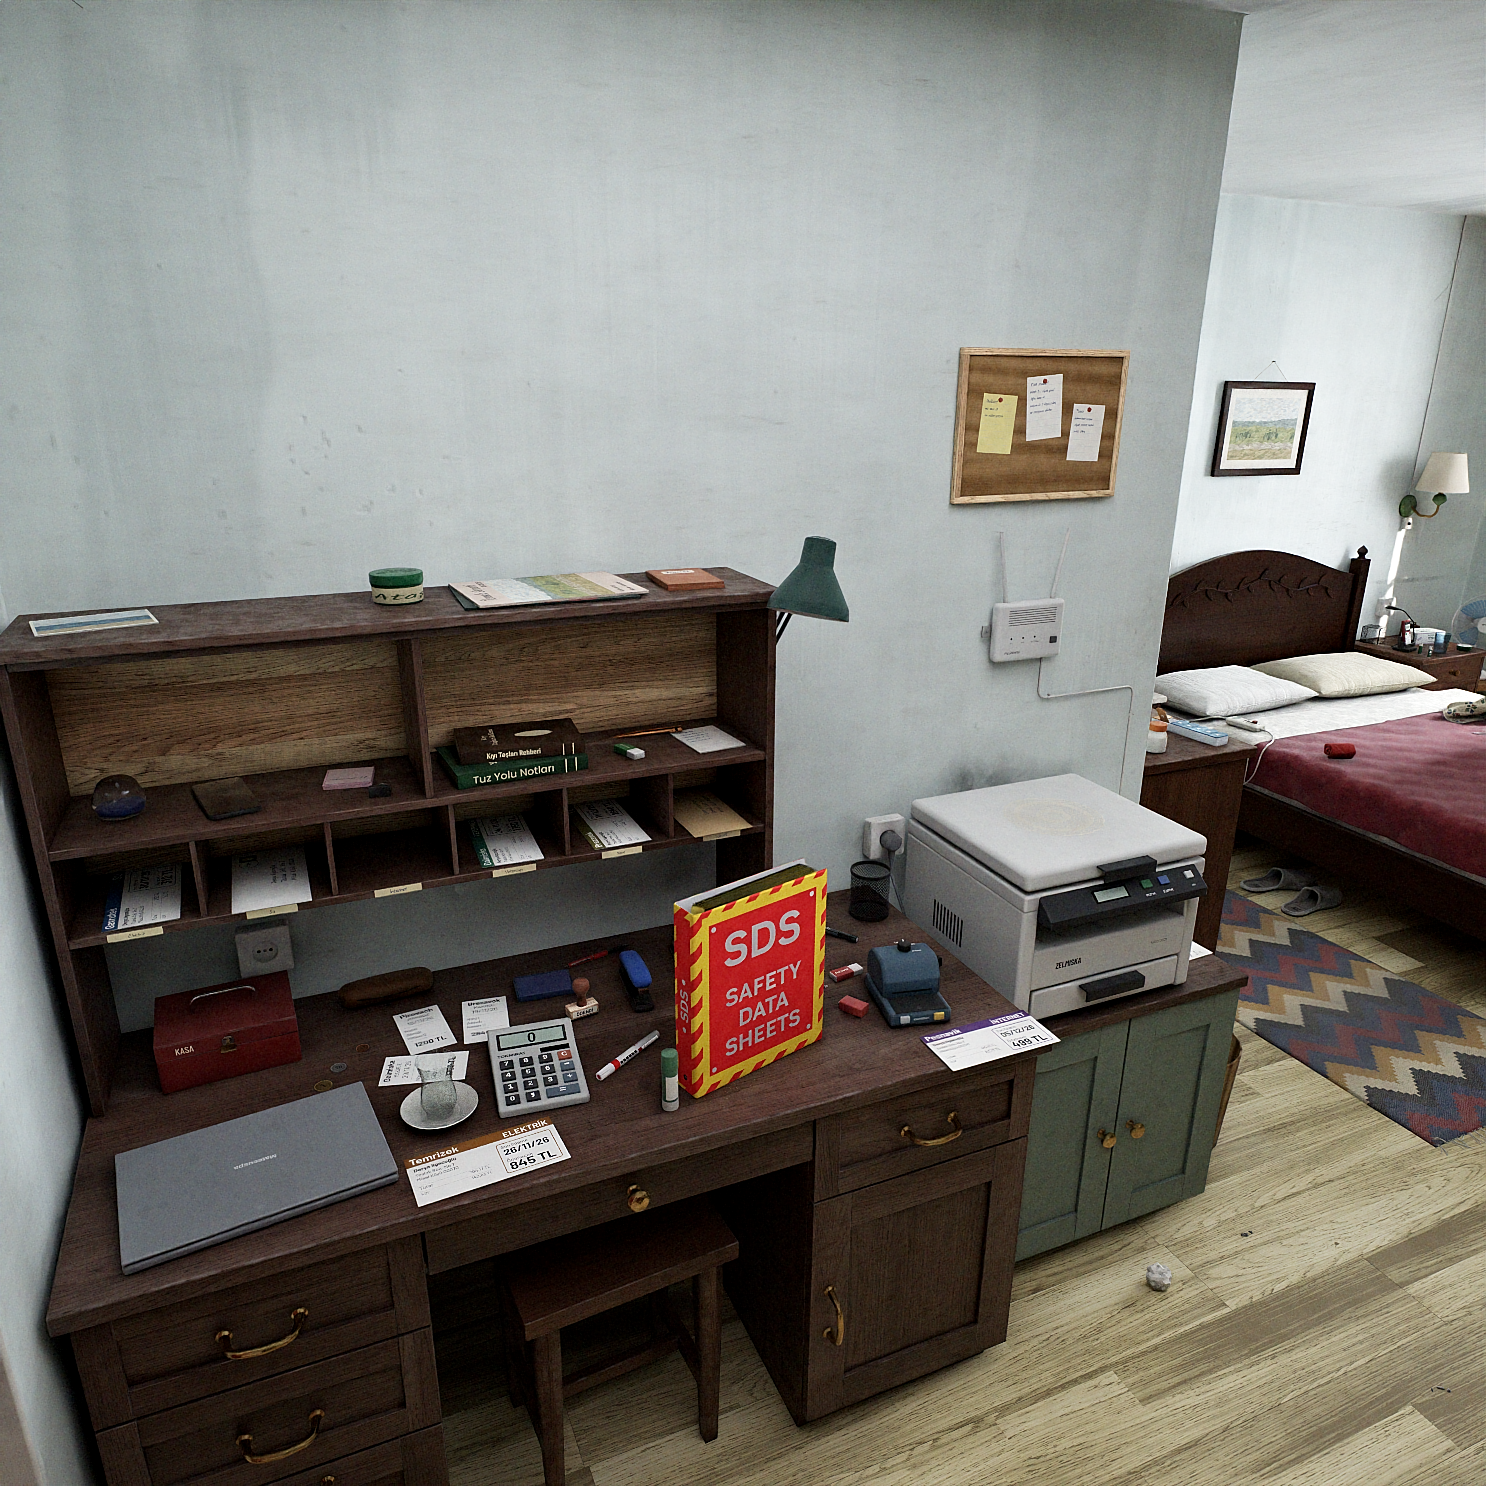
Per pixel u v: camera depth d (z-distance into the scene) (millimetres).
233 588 1679
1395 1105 2806
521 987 1920
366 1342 1465
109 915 1575
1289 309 4435
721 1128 1579
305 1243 1367
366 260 1617
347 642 1536
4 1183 1223
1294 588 4846
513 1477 1857
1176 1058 2250
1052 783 2358
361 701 1788
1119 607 2402
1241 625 4785
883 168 1888
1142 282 2170
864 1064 1727
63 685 1608
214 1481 1436
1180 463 2347
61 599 1593
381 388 1677
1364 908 3855
